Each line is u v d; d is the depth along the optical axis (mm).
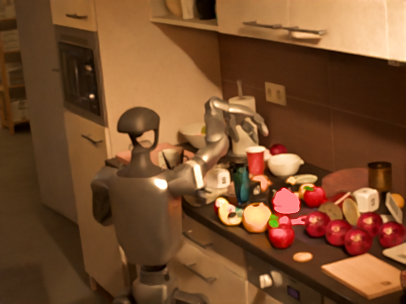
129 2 3755
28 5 5592
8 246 5366
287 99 3537
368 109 3048
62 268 4937
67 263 5007
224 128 2721
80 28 3857
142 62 3838
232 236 2806
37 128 5917
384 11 2306
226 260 2932
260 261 2705
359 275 2342
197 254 3149
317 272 2430
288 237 2599
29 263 5054
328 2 2534
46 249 5261
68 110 4289
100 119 3857
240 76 3863
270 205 3034
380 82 2954
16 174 7008
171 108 3946
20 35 5830
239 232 2802
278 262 2556
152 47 3846
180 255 3300
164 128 3949
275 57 3557
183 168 2576
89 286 4652
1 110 8678
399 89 2868
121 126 2555
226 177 3273
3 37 8240
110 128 3828
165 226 2594
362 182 2955
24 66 5885
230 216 2961
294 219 2846
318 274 2416
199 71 3975
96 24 3714
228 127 2841
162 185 2566
